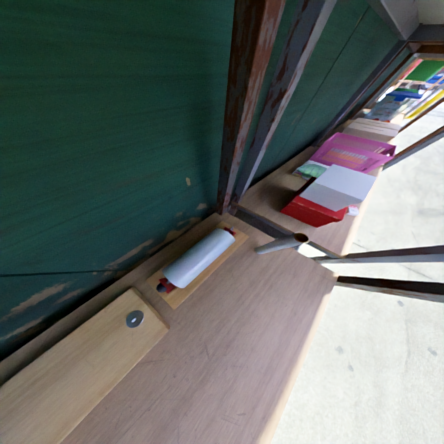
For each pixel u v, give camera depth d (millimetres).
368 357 406
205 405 231
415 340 435
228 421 222
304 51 161
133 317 289
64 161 134
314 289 355
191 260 279
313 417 334
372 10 310
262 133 266
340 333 439
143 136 168
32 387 227
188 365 260
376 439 317
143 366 257
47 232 174
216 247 304
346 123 1158
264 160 587
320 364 393
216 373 255
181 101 169
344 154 688
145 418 221
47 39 85
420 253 270
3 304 209
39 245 179
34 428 203
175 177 267
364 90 642
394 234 704
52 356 250
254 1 99
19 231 152
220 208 454
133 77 124
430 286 220
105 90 118
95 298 324
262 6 98
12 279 189
